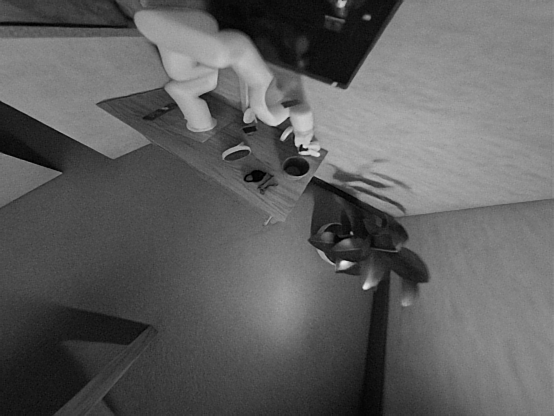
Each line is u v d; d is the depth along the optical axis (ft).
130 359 1.335
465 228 1.854
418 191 2.188
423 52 1.136
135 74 2.586
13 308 1.662
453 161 1.620
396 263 1.323
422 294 1.800
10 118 3.394
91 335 1.628
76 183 2.676
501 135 1.263
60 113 2.168
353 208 2.013
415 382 1.411
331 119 2.021
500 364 1.116
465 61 1.065
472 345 1.273
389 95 1.463
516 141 1.244
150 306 1.840
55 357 1.506
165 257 2.183
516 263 1.349
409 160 1.883
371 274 1.400
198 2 1.503
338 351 1.847
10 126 3.251
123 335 1.663
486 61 1.019
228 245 2.418
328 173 3.047
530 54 0.917
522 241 1.401
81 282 1.879
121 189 2.736
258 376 1.629
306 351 1.804
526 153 1.268
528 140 1.203
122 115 2.274
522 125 1.158
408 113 1.496
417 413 1.291
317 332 1.927
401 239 1.317
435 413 1.217
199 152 2.031
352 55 1.184
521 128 1.172
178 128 2.255
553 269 1.177
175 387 1.504
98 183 2.740
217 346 1.719
